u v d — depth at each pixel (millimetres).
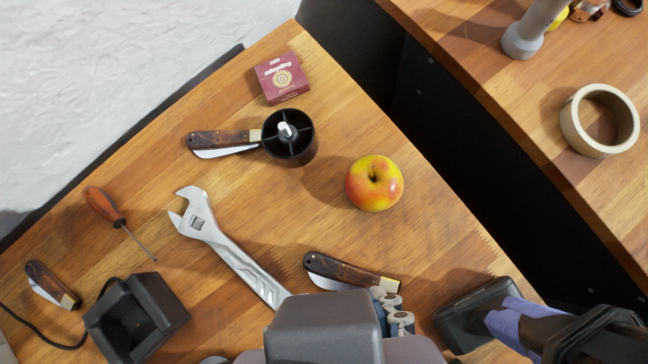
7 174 392
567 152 350
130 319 346
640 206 329
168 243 375
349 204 364
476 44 386
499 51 381
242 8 458
